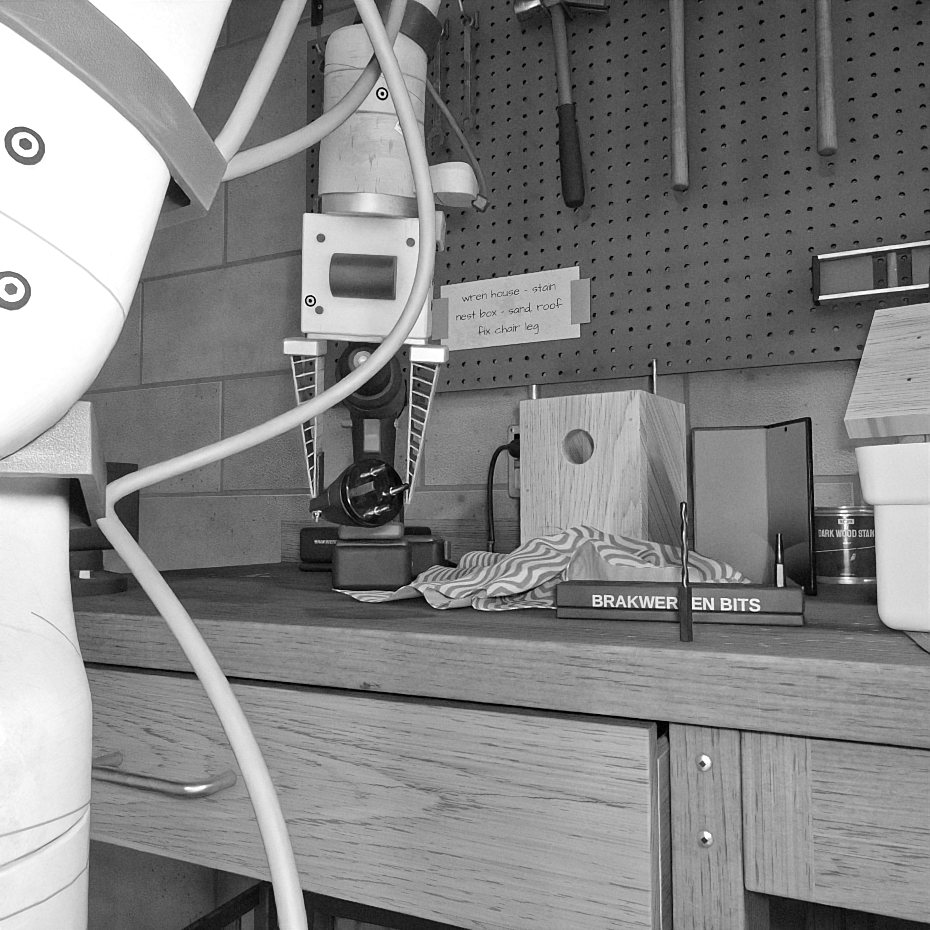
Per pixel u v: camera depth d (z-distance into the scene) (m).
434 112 1.291
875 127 1.046
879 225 1.038
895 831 0.426
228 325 1.537
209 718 0.606
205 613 0.642
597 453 0.905
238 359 1.522
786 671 0.428
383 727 0.541
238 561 1.496
